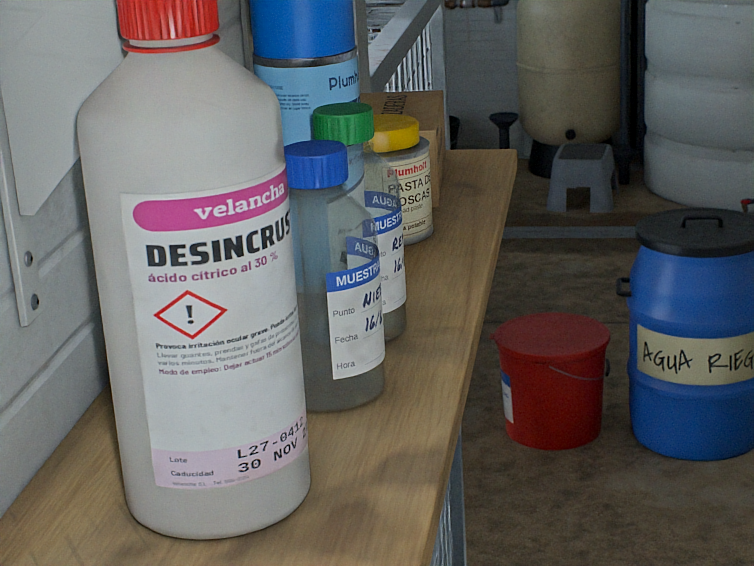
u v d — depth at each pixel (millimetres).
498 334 4017
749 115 5738
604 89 6358
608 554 3447
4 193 645
